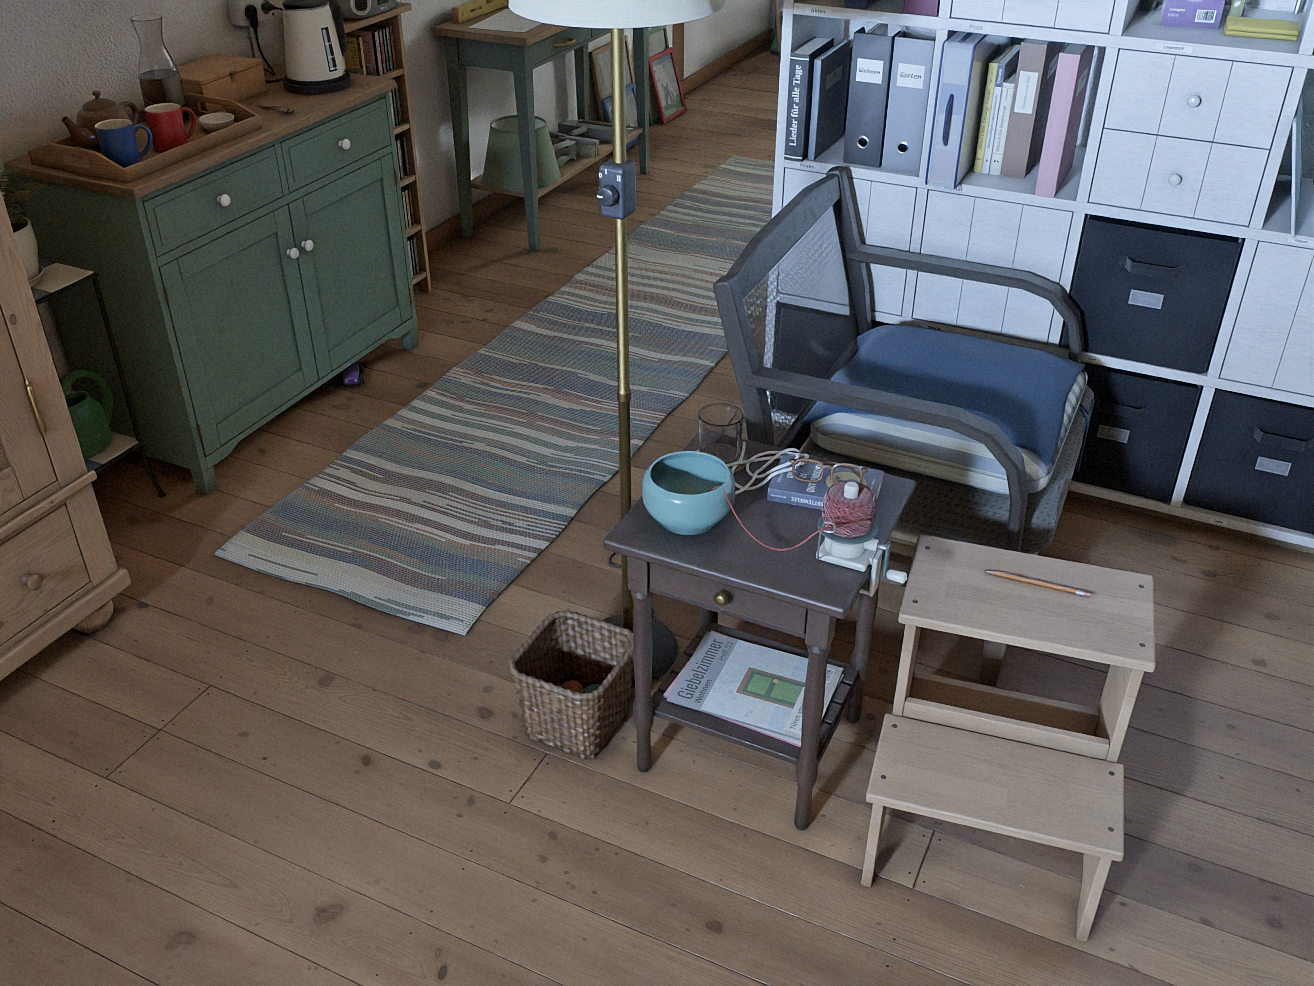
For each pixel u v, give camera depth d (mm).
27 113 2831
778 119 2895
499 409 3458
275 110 3111
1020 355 2670
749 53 6698
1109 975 1949
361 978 1951
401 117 3813
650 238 4497
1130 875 2112
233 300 3024
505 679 2534
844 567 1930
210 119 2970
